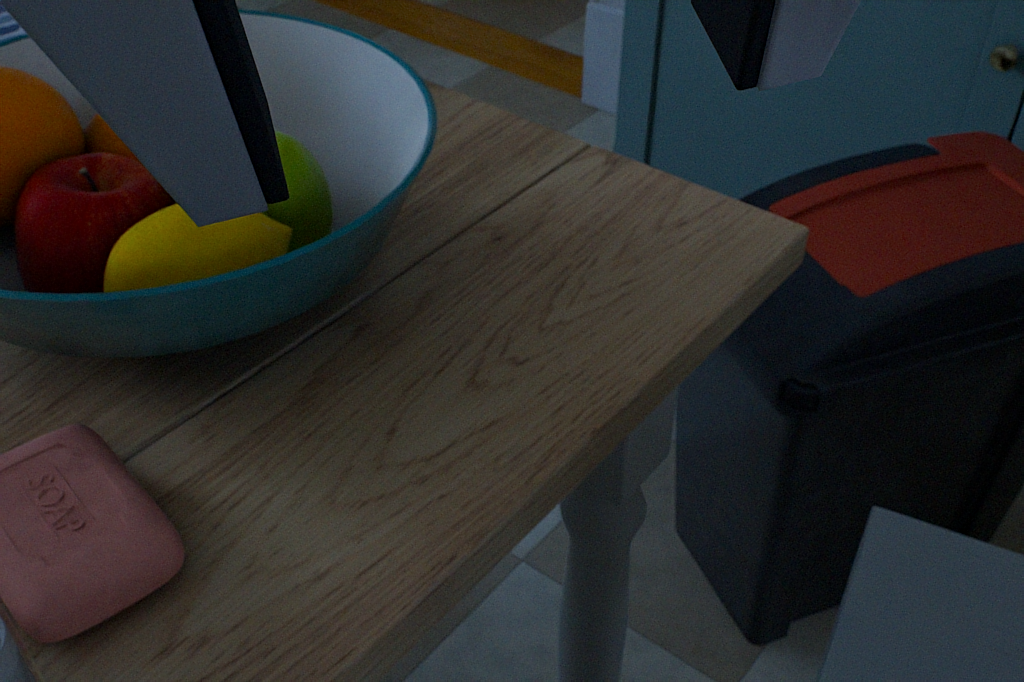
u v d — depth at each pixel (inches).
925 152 46.20
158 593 16.76
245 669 15.77
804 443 41.18
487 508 18.15
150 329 17.71
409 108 22.20
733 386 44.16
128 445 19.15
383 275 23.02
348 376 20.59
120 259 18.34
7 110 20.08
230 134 3.33
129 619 16.40
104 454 17.61
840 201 44.03
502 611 52.42
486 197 25.36
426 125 20.93
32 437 19.27
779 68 3.79
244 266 18.63
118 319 17.24
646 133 68.46
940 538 18.17
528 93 92.50
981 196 44.08
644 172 26.28
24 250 19.62
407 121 22.17
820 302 40.24
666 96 66.43
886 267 40.52
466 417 19.79
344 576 17.05
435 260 23.45
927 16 54.26
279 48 24.56
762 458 43.57
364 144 23.60
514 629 51.65
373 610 16.57
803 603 51.22
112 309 16.93
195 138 3.30
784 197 44.42
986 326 41.25
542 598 53.02
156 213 18.86
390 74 22.97
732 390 44.36
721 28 3.85
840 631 16.75
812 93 60.28
